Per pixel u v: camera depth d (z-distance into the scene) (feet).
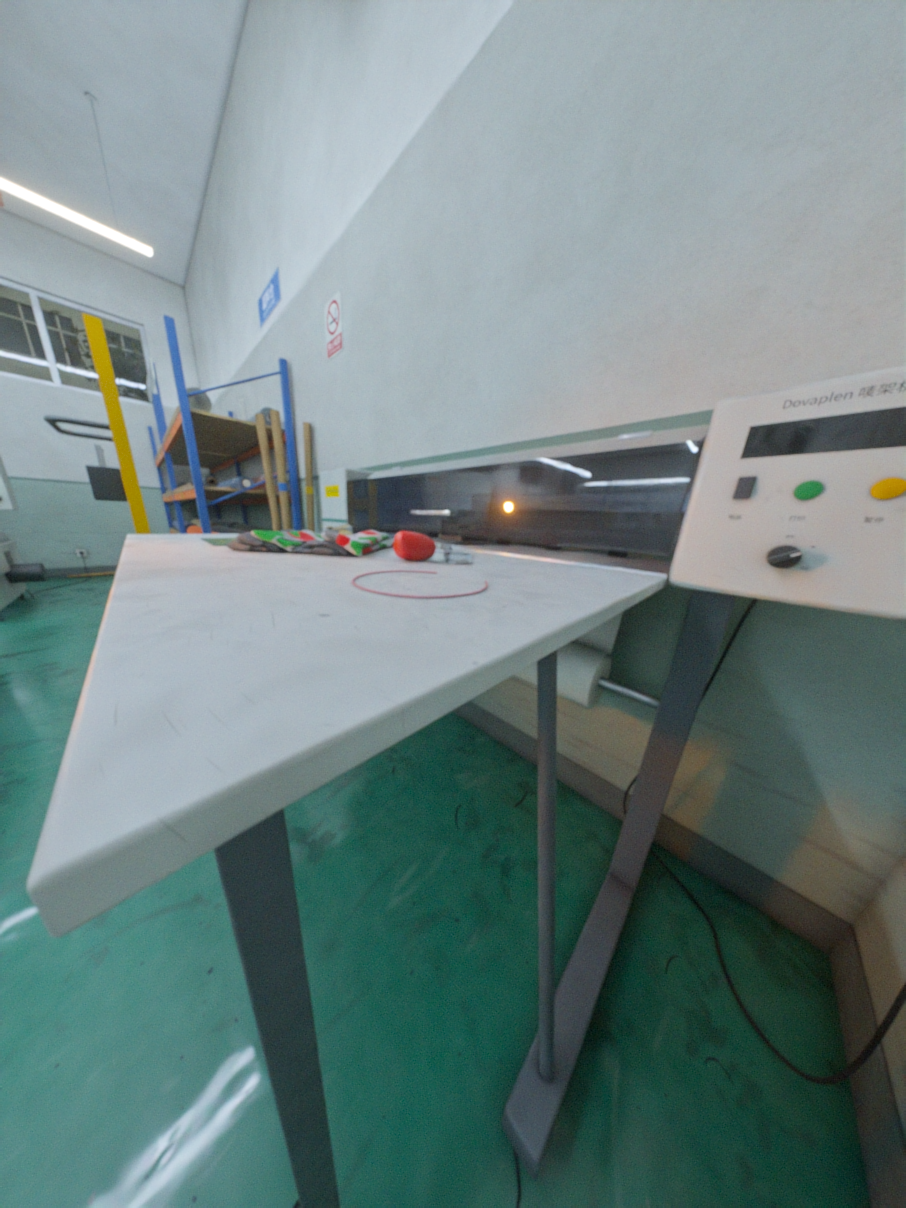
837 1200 1.425
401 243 4.041
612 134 2.347
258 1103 1.597
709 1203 1.407
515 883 2.619
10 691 4.943
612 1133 1.559
